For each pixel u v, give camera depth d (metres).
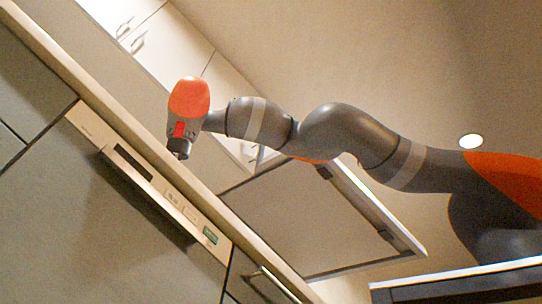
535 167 0.783
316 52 1.789
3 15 0.671
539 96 1.527
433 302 0.637
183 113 1.042
